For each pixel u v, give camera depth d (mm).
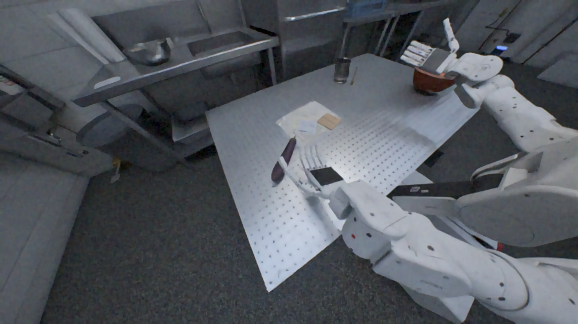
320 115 670
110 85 607
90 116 1088
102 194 1255
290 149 509
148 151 1133
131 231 1035
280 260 341
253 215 424
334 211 267
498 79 402
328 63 1303
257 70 1625
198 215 1082
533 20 1770
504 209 310
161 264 894
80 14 699
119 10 836
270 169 507
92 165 1326
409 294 651
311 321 696
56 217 1024
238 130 648
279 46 972
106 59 880
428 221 215
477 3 2145
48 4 695
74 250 972
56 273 887
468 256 177
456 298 466
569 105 1528
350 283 777
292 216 404
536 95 1687
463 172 1128
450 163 1190
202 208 1115
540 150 313
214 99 1582
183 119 1405
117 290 819
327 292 761
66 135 1079
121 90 633
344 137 578
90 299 797
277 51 1030
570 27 1776
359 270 809
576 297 154
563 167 238
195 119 1431
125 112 1177
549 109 1511
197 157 1452
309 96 779
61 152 1129
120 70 768
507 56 2107
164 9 925
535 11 1728
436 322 652
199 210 1107
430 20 1727
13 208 860
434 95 713
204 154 1470
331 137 580
